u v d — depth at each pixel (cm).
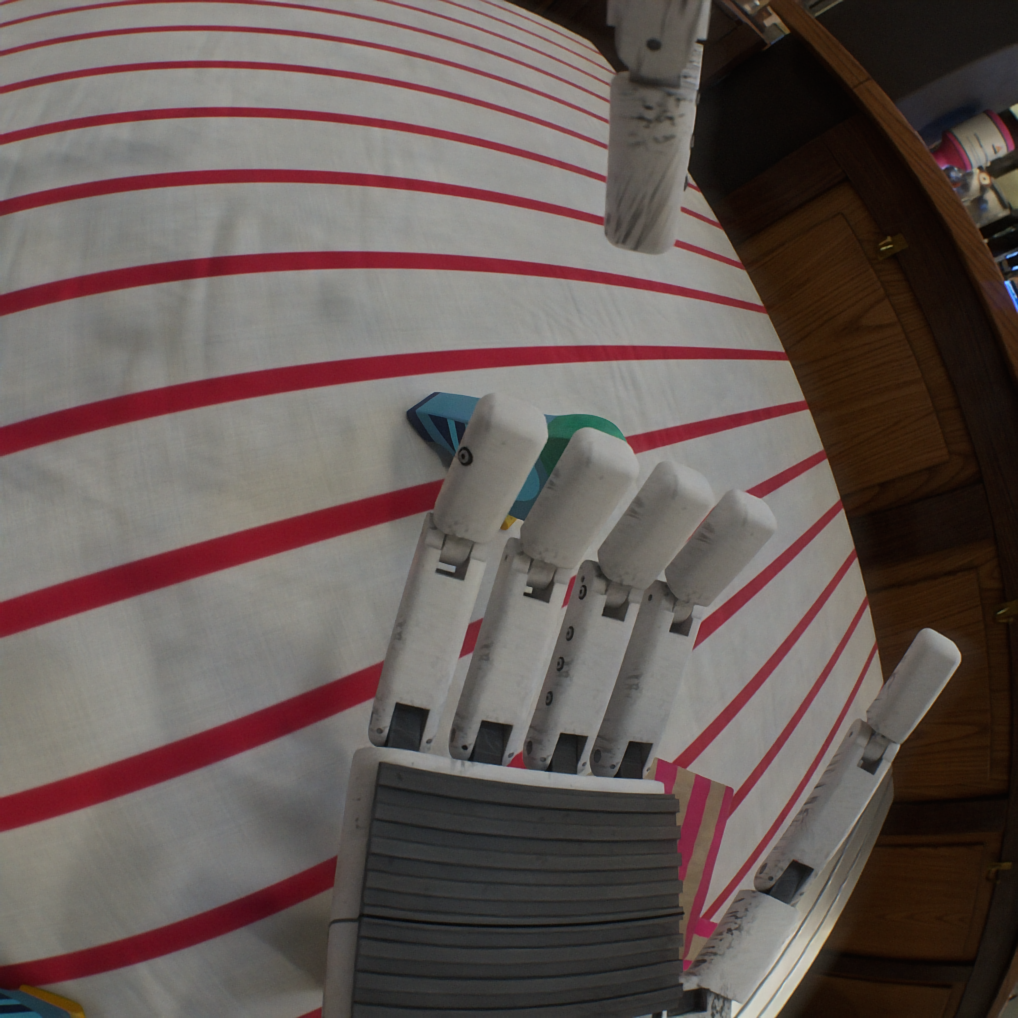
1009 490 51.6
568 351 29.2
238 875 12.9
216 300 17.6
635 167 6.1
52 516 12.4
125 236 15.4
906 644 69.6
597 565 12.1
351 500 19.4
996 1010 32.9
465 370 24.3
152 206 16.3
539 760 11.5
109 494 13.9
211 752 13.9
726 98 70.3
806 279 70.4
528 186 32.1
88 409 13.8
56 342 13.2
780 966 28.5
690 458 33.9
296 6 24.0
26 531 11.7
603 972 7.5
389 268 23.2
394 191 24.7
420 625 10.6
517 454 9.3
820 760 36.8
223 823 13.3
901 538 67.8
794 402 50.2
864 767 10.9
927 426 61.2
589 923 8.2
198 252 17.4
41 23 10.5
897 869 70.7
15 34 9.2
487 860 8.5
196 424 16.3
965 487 57.7
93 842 10.2
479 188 28.9
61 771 10.4
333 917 7.5
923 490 64.7
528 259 29.5
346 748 16.7
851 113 54.7
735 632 32.3
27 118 11.5
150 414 15.3
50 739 10.5
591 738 11.8
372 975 6.2
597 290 32.9
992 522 54.9
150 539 14.5
